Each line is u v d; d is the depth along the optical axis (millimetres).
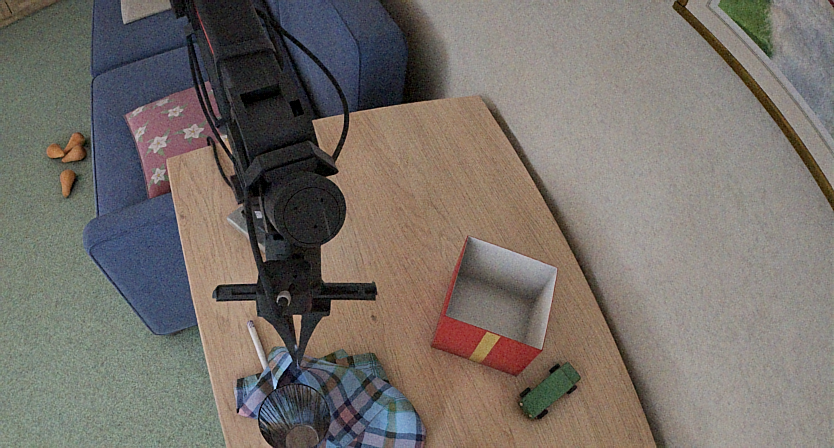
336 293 503
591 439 657
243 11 369
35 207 1758
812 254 322
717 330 498
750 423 479
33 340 1621
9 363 1605
